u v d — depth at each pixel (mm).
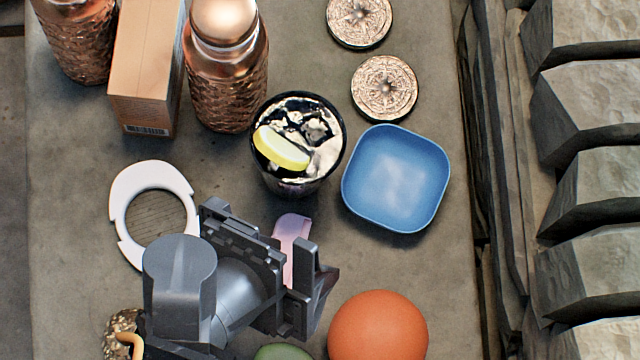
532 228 1166
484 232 1403
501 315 1282
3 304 2013
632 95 1015
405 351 1162
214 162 1280
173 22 1151
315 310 1100
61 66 1256
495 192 1288
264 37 1083
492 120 1272
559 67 1033
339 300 1260
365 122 1297
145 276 935
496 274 1294
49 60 1292
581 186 1018
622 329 989
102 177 1271
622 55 1059
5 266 2025
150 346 943
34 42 1295
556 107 1052
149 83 1138
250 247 1029
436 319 1262
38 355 1233
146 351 947
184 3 1312
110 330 1217
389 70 1292
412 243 1275
